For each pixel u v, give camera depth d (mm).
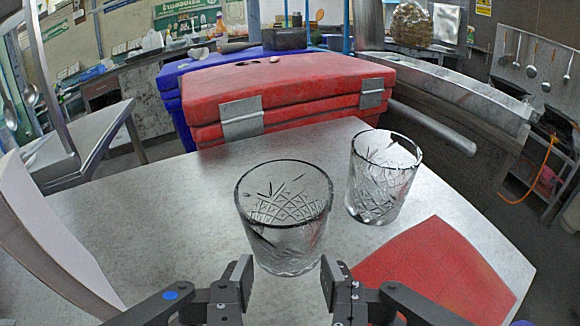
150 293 177
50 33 2612
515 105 454
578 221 573
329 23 2988
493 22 1263
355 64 609
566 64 660
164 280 194
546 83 902
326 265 111
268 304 182
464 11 1536
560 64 721
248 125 462
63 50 3123
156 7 3872
